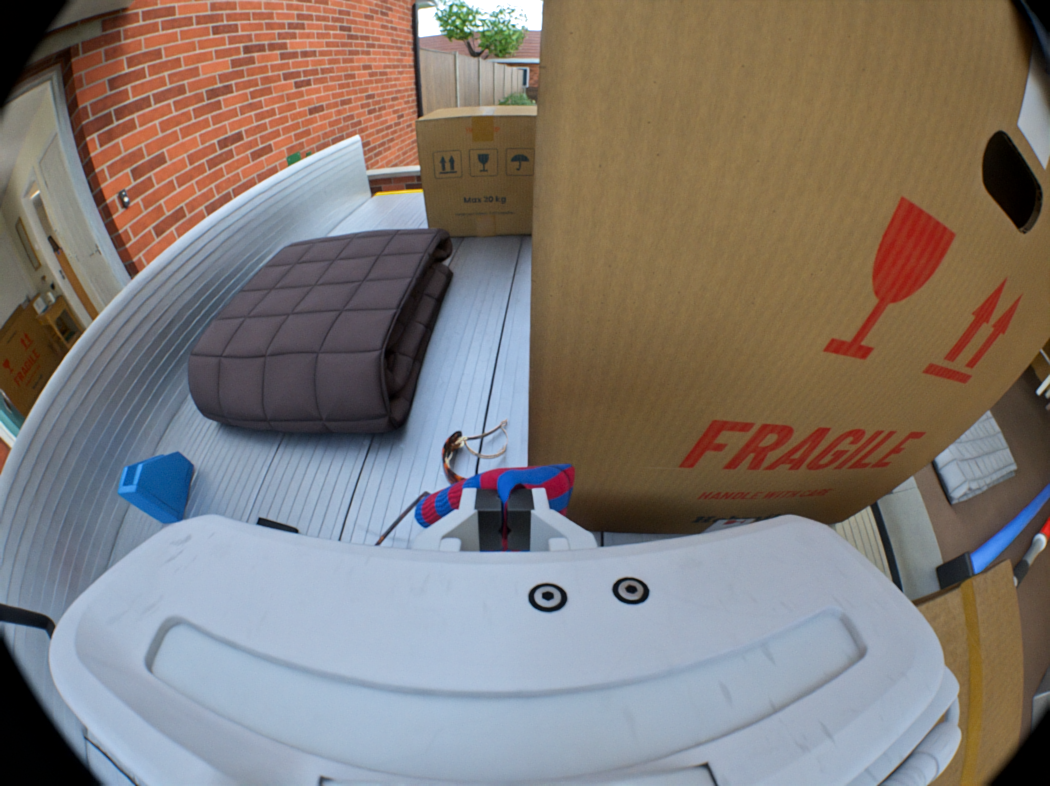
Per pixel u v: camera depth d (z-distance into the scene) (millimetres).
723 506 277
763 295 118
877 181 72
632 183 94
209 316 472
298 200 692
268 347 364
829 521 330
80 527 147
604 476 240
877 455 201
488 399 477
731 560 68
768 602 53
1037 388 647
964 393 136
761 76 62
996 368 111
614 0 54
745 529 81
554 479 139
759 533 77
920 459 208
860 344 126
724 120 74
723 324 131
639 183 94
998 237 59
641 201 98
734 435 189
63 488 131
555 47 66
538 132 86
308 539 67
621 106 77
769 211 93
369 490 368
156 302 335
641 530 337
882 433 178
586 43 64
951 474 338
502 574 66
